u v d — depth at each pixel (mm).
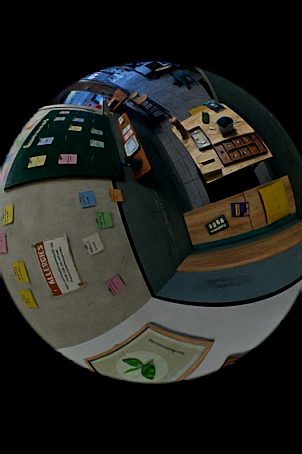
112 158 521
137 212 588
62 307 160
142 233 573
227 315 180
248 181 809
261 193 473
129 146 612
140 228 572
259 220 545
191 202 1370
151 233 627
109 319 271
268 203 435
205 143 502
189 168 1272
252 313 110
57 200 272
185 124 531
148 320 301
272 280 153
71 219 310
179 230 904
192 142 558
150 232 623
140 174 608
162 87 835
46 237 215
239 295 235
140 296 431
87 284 283
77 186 351
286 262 135
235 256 487
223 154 449
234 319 143
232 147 391
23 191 132
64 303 177
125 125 611
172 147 1335
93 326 203
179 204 1065
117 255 424
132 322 298
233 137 342
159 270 586
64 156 282
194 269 600
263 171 615
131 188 603
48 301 127
